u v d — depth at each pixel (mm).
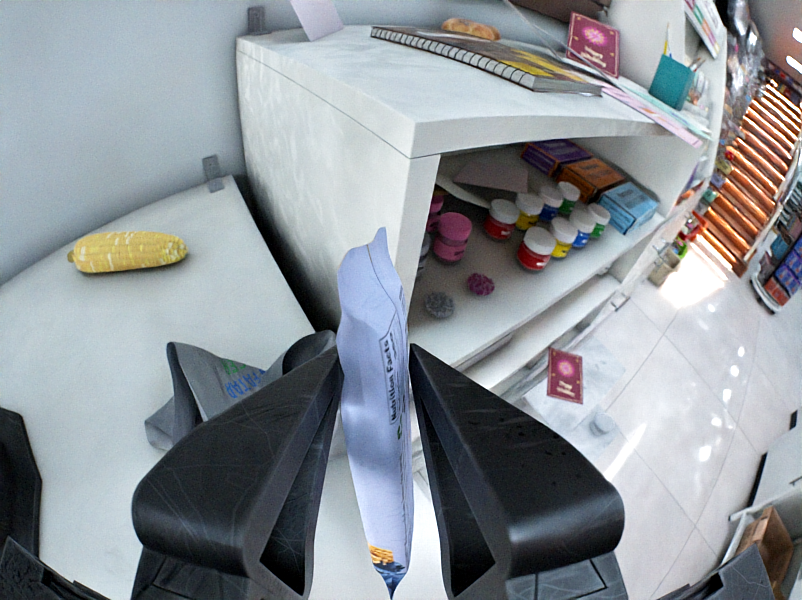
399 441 90
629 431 1268
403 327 99
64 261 315
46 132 220
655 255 1374
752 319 1961
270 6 313
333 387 92
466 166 666
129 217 384
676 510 1007
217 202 419
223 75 352
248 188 508
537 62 259
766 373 1582
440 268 480
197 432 52
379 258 98
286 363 271
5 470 122
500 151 776
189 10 253
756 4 681
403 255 190
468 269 486
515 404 1319
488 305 447
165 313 297
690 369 1532
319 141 214
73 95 222
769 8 585
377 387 80
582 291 879
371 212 190
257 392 70
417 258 200
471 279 459
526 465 50
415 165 147
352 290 71
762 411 1361
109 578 127
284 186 323
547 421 836
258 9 306
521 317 441
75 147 269
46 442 176
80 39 178
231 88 374
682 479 1105
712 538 881
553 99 207
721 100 1036
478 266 493
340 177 207
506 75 218
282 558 61
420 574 190
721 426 1292
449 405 71
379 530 103
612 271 941
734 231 2365
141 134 332
